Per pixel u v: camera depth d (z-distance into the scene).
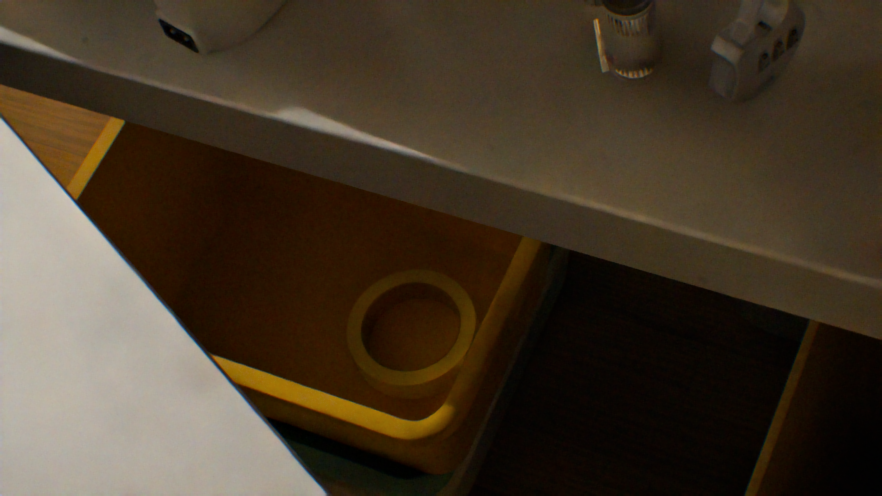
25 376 0.631
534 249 1.117
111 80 0.751
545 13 0.717
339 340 1.288
